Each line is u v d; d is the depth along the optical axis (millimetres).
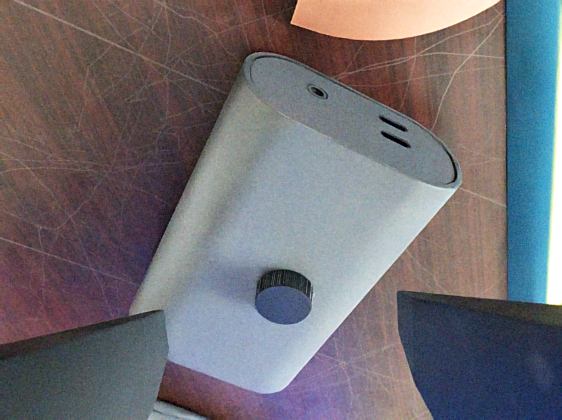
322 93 141
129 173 177
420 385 103
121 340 94
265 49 148
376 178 129
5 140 174
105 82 158
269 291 147
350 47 145
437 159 143
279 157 128
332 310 159
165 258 160
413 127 152
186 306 163
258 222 141
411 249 185
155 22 146
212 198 141
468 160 162
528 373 65
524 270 184
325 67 149
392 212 135
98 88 159
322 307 157
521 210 170
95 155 174
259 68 134
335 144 125
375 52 145
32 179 182
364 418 246
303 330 164
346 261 146
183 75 154
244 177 133
